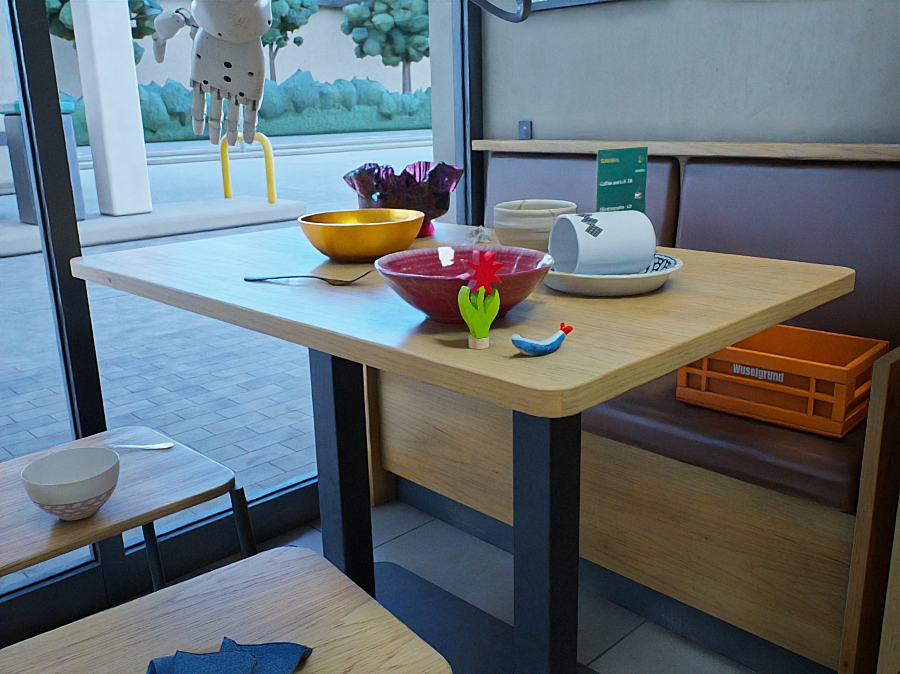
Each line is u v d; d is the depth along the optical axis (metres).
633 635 1.567
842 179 1.520
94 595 1.675
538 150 1.987
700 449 1.368
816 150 1.520
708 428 1.368
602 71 1.904
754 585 1.379
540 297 1.023
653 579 1.531
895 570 1.065
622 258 1.065
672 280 1.100
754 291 1.025
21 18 1.403
